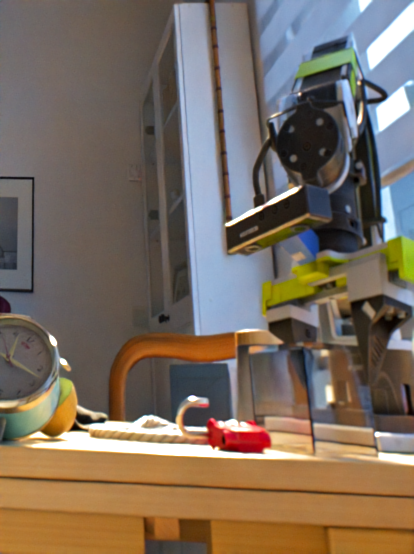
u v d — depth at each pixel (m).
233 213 2.098
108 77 3.258
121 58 3.284
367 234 0.726
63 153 3.155
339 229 0.594
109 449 0.492
